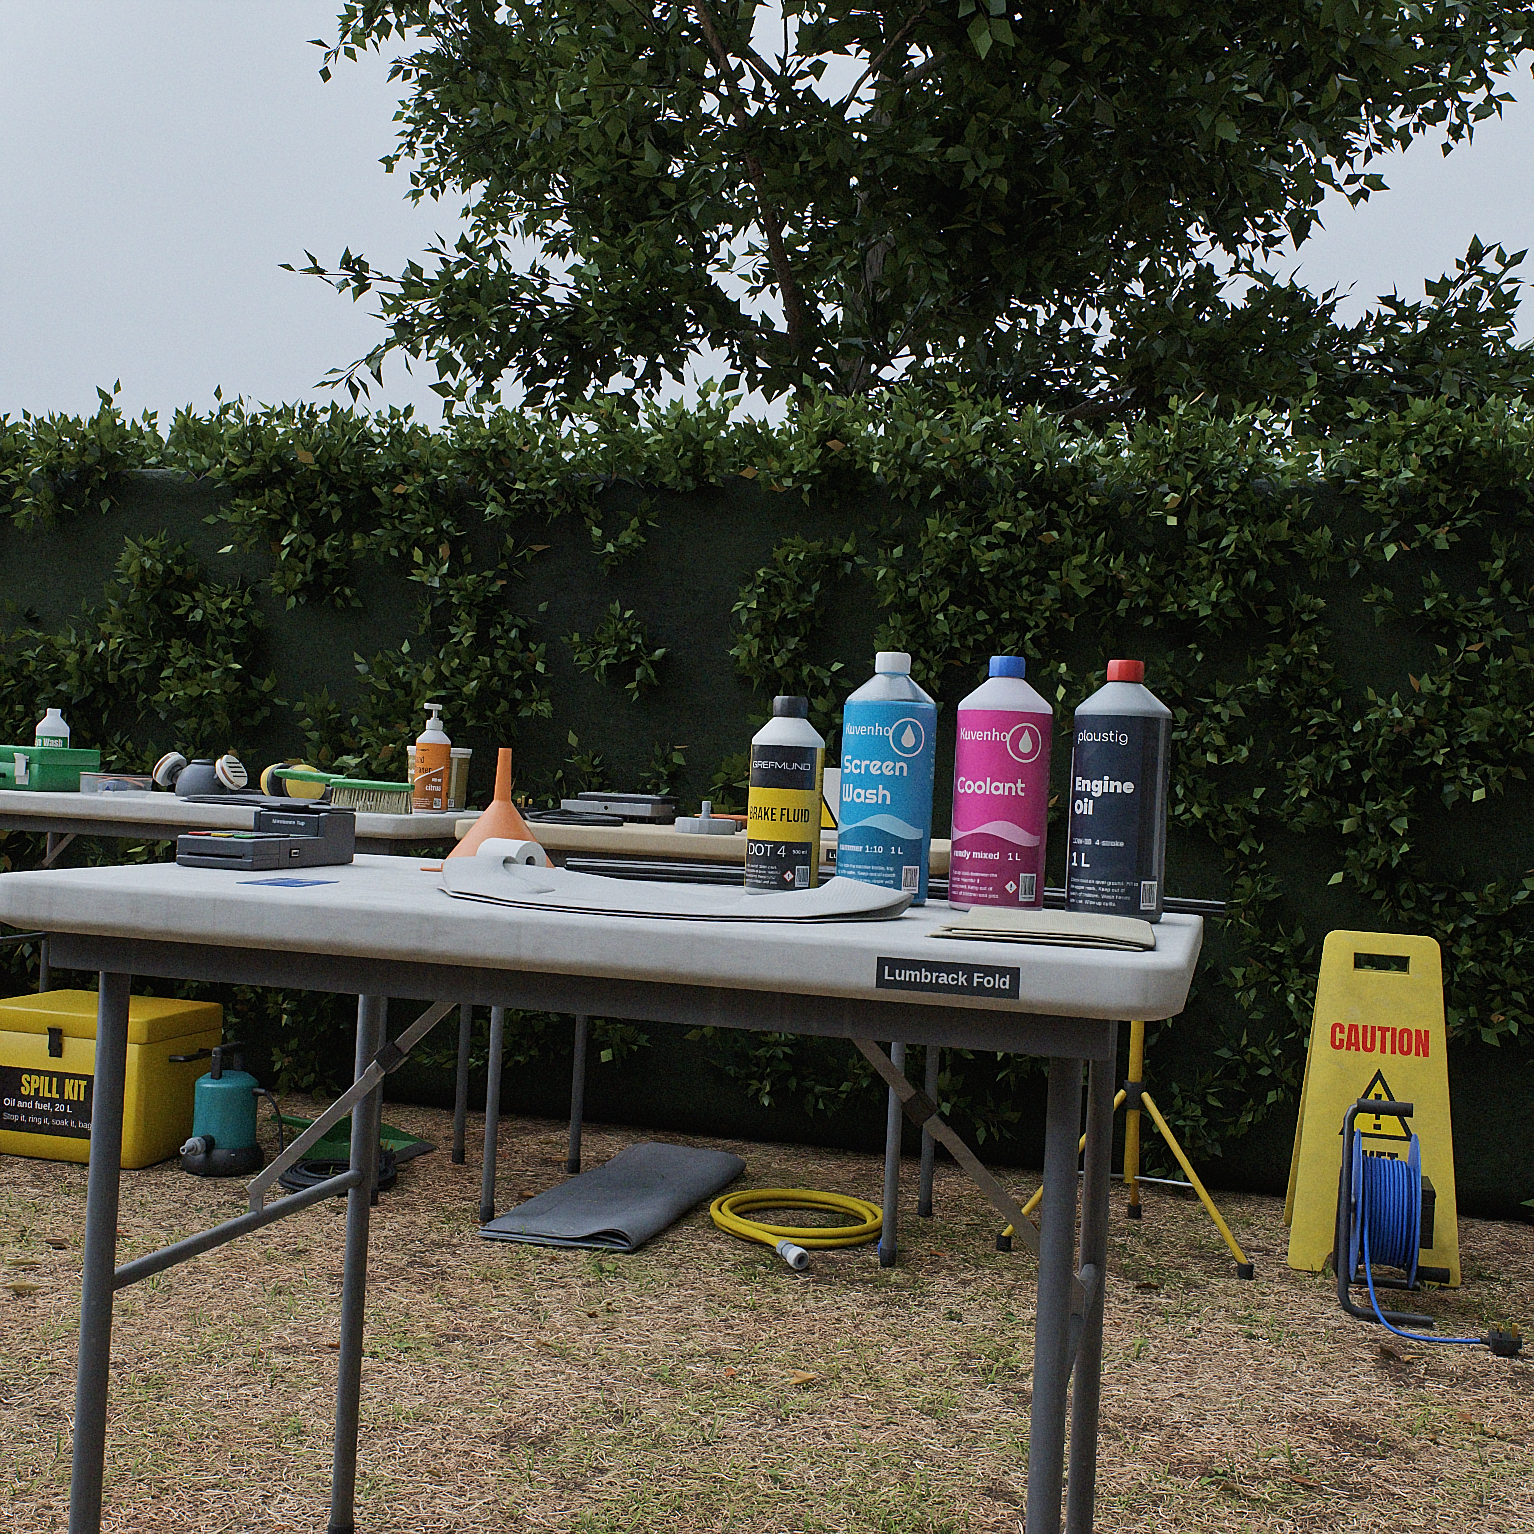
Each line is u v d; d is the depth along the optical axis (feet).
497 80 58.970
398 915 4.447
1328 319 54.611
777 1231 10.774
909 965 4.123
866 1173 12.930
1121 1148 13.004
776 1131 13.704
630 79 41.292
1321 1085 11.096
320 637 14.684
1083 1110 13.073
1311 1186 10.944
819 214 59.693
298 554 14.621
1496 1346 9.370
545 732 14.177
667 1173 12.342
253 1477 6.973
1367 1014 11.152
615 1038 13.654
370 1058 6.345
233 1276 9.607
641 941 4.287
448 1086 14.347
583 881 5.002
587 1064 14.036
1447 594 12.314
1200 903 5.677
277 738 14.765
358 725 14.584
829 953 4.172
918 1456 7.558
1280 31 40.249
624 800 12.010
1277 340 51.516
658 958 4.276
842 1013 4.275
